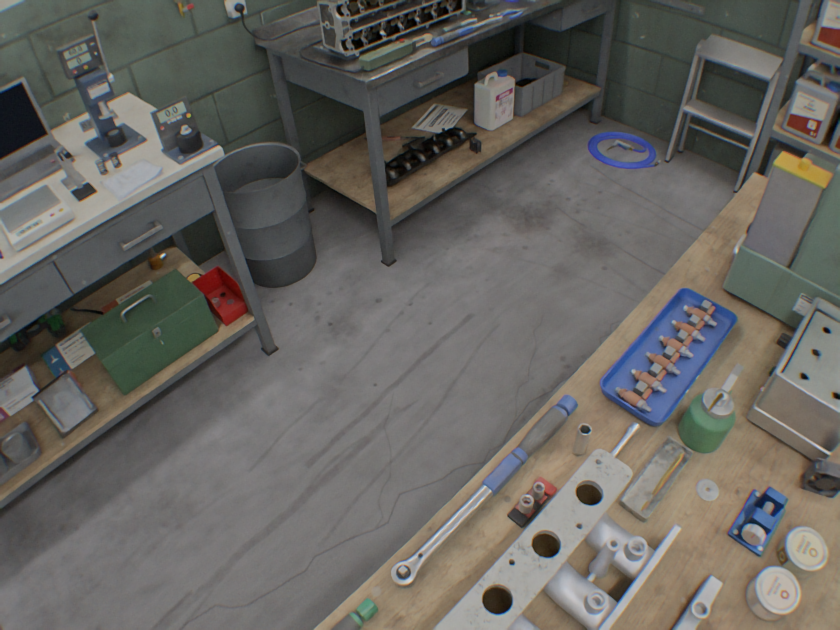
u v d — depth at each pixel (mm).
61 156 1452
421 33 2160
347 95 2103
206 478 1871
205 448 1953
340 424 1995
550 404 959
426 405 2029
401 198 2477
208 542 1714
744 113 2713
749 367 979
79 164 1608
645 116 3170
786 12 2253
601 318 2257
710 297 1104
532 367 2114
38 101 1739
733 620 690
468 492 860
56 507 1804
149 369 1875
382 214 2335
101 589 1607
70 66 1443
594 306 2304
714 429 824
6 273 1287
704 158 3031
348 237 2697
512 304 2338
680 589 730
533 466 882
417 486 1817
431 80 2089
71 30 1695
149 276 2266
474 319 2295
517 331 2238
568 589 694
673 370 966
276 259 2369
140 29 1873
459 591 758
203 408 2071
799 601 662
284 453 1926
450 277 2469
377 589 766
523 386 2058
